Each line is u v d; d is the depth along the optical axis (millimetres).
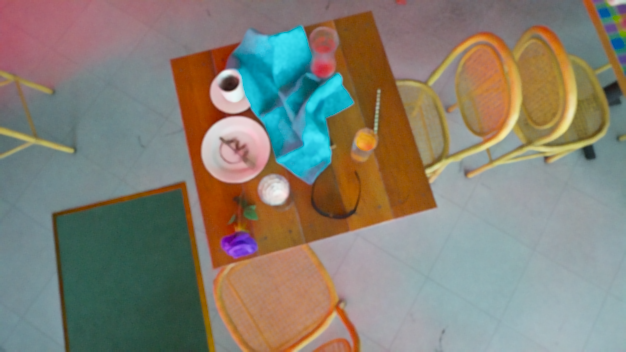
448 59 1295
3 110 1914
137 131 1892
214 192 1073
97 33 2001
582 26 2013
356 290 1740
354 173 1085
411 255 1772
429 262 1765
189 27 2009
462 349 1689
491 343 1694
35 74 1954
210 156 1077
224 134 1100
